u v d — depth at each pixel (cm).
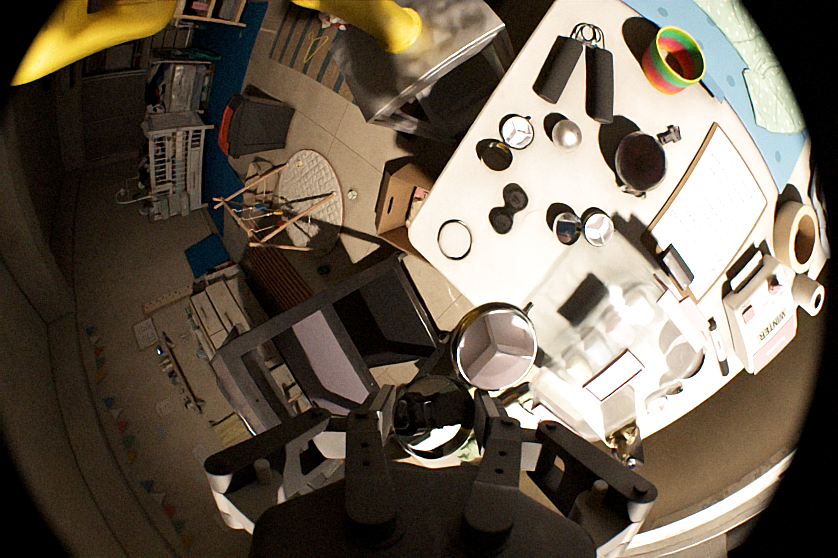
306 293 211.4
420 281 140.8
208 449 162.6
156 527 76.2
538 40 22.7
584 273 31.3
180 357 202.4
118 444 101.4
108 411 111.8
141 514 71.8
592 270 30.5
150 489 98.1
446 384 13.1
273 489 5.2
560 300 34.7
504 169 32.0
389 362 149.3
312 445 8.6
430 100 79.4
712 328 17.8
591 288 31.2
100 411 104.5
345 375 93.0
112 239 209.9
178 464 133.6
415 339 130.8
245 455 5.6
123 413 123.6
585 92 22.6
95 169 230.0
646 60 14.1
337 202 153.0
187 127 194.0
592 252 29.8
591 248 29.7
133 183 281.8
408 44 42.2
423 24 39.2
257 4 132.3
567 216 29.3
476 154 34.9
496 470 5.3
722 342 17.2
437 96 77.4
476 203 37.7
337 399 105.8
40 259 65.6
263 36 143.3
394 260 123.3
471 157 35.5
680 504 14.9
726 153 11.4
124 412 125.0
